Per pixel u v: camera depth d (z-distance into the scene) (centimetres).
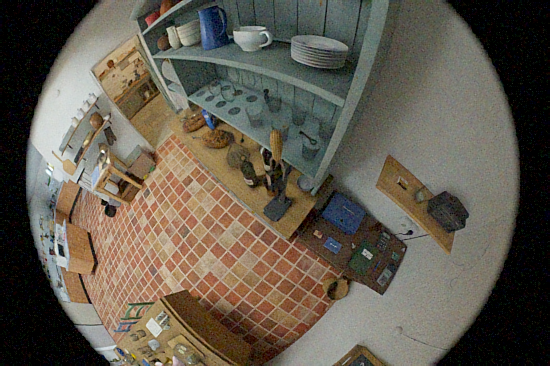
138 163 184.9
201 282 144.0
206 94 84.1
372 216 100.0
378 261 81.8
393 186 49.2
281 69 30.2
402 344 20.6
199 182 202.3
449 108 21.7
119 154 169.3
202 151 110.9
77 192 193.2
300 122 68.1
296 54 29.6
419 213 43.1
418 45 17.2
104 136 129.2
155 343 45.5
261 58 34.0
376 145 59.1
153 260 152.4
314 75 28.7
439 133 30.4
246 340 109.1
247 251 161.8
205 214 182.3
